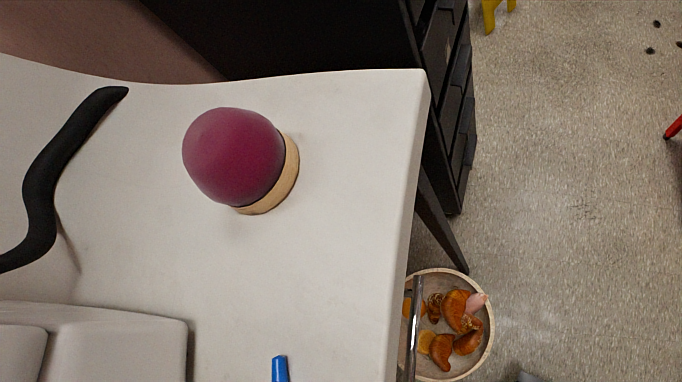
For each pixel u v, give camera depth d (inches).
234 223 5.64
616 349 35.23
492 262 35.67
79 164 5.72
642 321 35.38
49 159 5.53
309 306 5.56
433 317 32.31
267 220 5.64
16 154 5.73
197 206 5.66
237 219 5.64
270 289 5.58
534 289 35.53
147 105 5.78
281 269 5.59
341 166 5.68
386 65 11.35
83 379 3.47
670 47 37.06
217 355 5.52
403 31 9.44
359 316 5.55
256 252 5.61
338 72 5.78
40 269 5.61
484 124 36.44
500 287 35.57
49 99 5.79
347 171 5.67
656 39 37.11
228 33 9.49
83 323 3.50
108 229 5.65
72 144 5.62
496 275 35.63
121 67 9.30
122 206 5.67
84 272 5.60
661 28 37.22
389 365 5.84
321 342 5.53
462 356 33.33
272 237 5.62
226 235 5.63
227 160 4.18
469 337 31.00
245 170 4.48
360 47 10.31
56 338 3.27
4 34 7.74
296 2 8.17
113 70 9.13
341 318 5.55
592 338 35.31
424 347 31.51
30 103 5.78
